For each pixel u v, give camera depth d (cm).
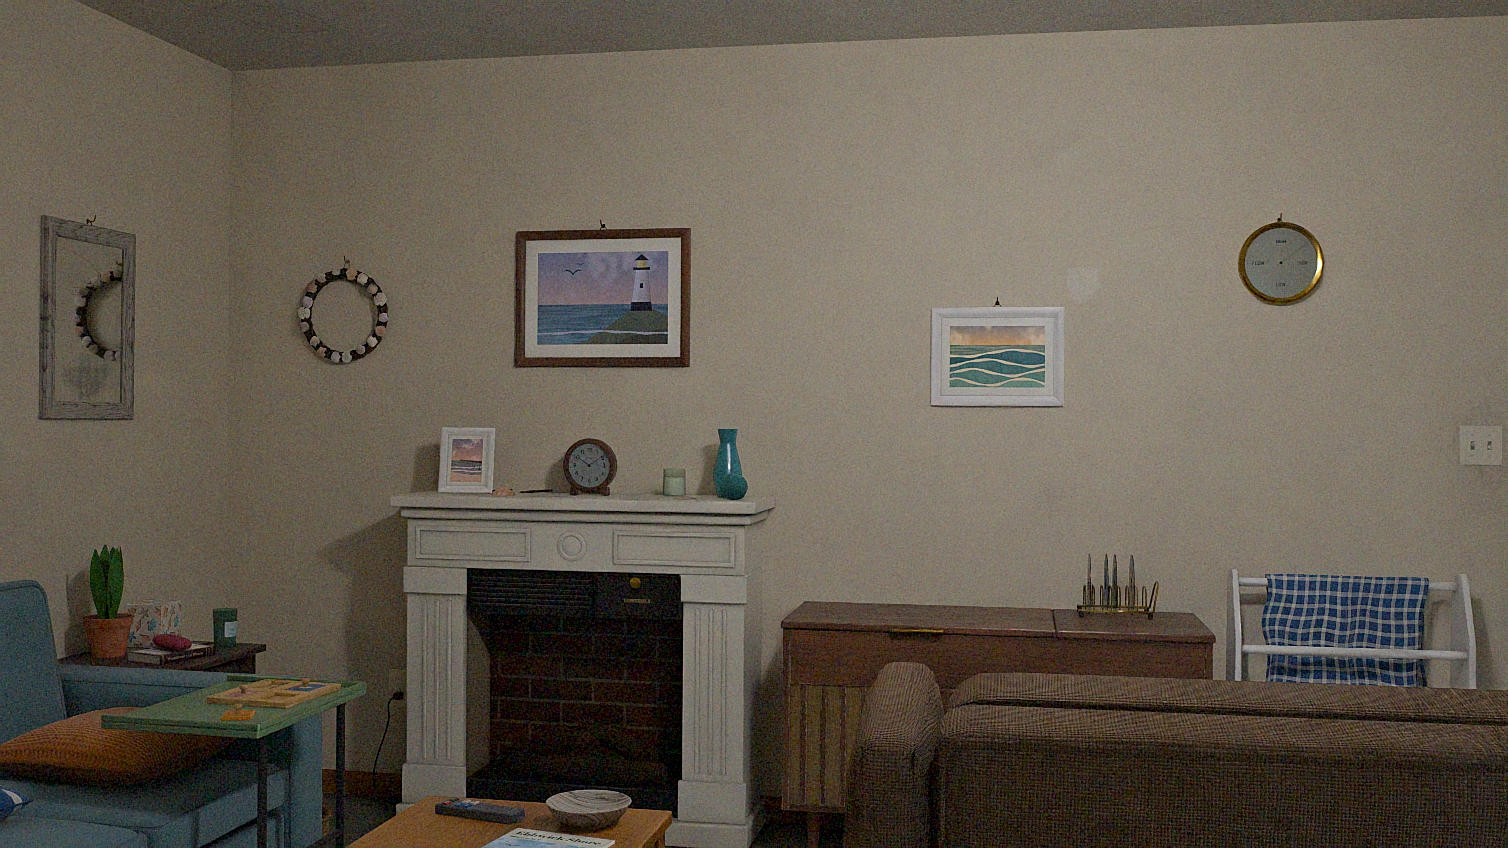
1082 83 414.8
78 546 392.9
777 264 432.5
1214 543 407.7
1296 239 400.9
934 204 423.2
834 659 380.5
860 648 379.1
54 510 382.8
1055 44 416.3
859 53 427.6
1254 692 98.6
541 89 447.1
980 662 373.0
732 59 435.2
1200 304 408.4
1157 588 391.0
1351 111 400.3
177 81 437.8
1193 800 88.2
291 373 463.9
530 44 434.0
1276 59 404.2
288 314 464.1
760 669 430.4
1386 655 379.9
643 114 440.7
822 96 429.8
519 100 448.5
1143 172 411.5
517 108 448.7
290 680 323.1
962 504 421.7
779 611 432.5
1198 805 88.2
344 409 460.3
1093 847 89.9
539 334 446.5
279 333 464.7
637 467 441.1
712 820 404.4
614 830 268.6
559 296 445.2
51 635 342.8
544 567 415.4
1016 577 418.7
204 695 310.9
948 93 422.4
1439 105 395.7
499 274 449.9
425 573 421.3
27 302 371.4
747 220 434.3
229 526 468.3
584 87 444.4
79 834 266.4
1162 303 410.5
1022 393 417.6
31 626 331.9
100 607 382.6
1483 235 393.5
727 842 401.6
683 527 407.2
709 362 436.6
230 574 468.3
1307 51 402.6
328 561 461.4
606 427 443.1
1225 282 407.1
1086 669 367.7
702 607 406.2
